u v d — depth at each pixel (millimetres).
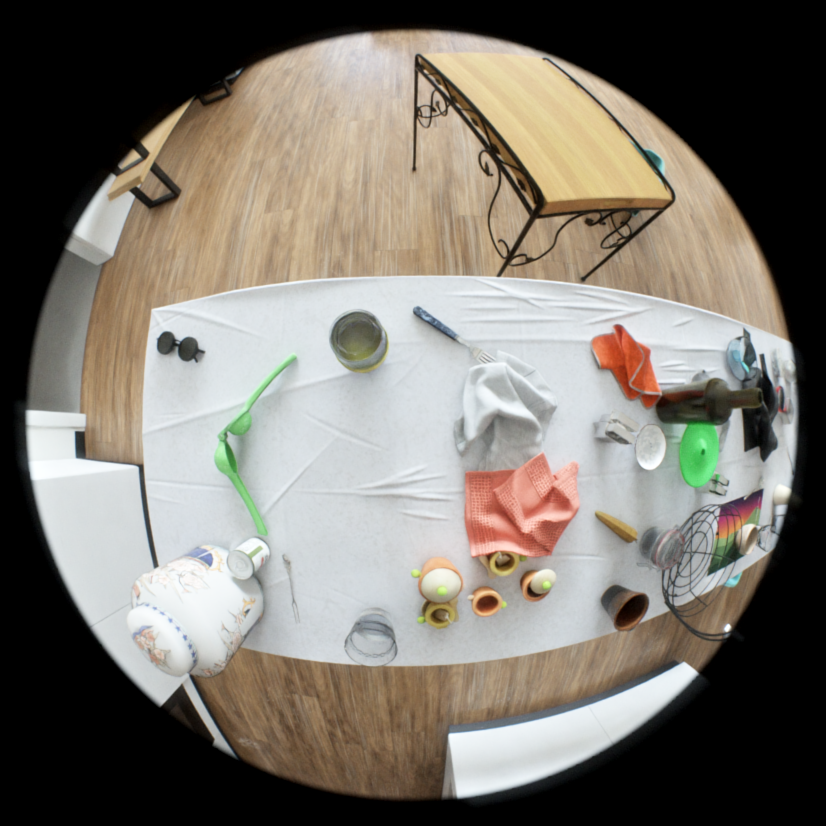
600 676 1328
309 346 614
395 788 1278
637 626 1341
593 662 1333
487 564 585
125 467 1170
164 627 324
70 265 1394
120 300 1384
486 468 593
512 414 568
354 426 610
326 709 1315
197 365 612
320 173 1411
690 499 609
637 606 528
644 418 615
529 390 594
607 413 614
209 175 1413
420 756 1300
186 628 362
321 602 598
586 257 1404
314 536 603
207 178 1413
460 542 604
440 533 605
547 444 611
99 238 1192
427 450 610
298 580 599
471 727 1276
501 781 777
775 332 1416
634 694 1154
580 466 610
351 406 611
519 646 596
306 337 615
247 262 1392
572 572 603
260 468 606
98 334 1376
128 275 1389
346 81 1448
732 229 1442
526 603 600
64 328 1377
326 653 593
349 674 1327
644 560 604
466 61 654
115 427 1359
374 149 1419
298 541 602
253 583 569
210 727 1128
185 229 1399
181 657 317
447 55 655
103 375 1368
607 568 603
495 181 1415
